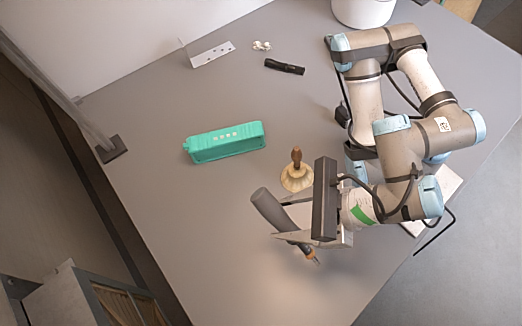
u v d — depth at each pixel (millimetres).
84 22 825
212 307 659
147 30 964
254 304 667
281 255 726
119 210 1425
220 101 966
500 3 2516
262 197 582
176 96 967
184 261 706
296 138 908
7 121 1066
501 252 1416
